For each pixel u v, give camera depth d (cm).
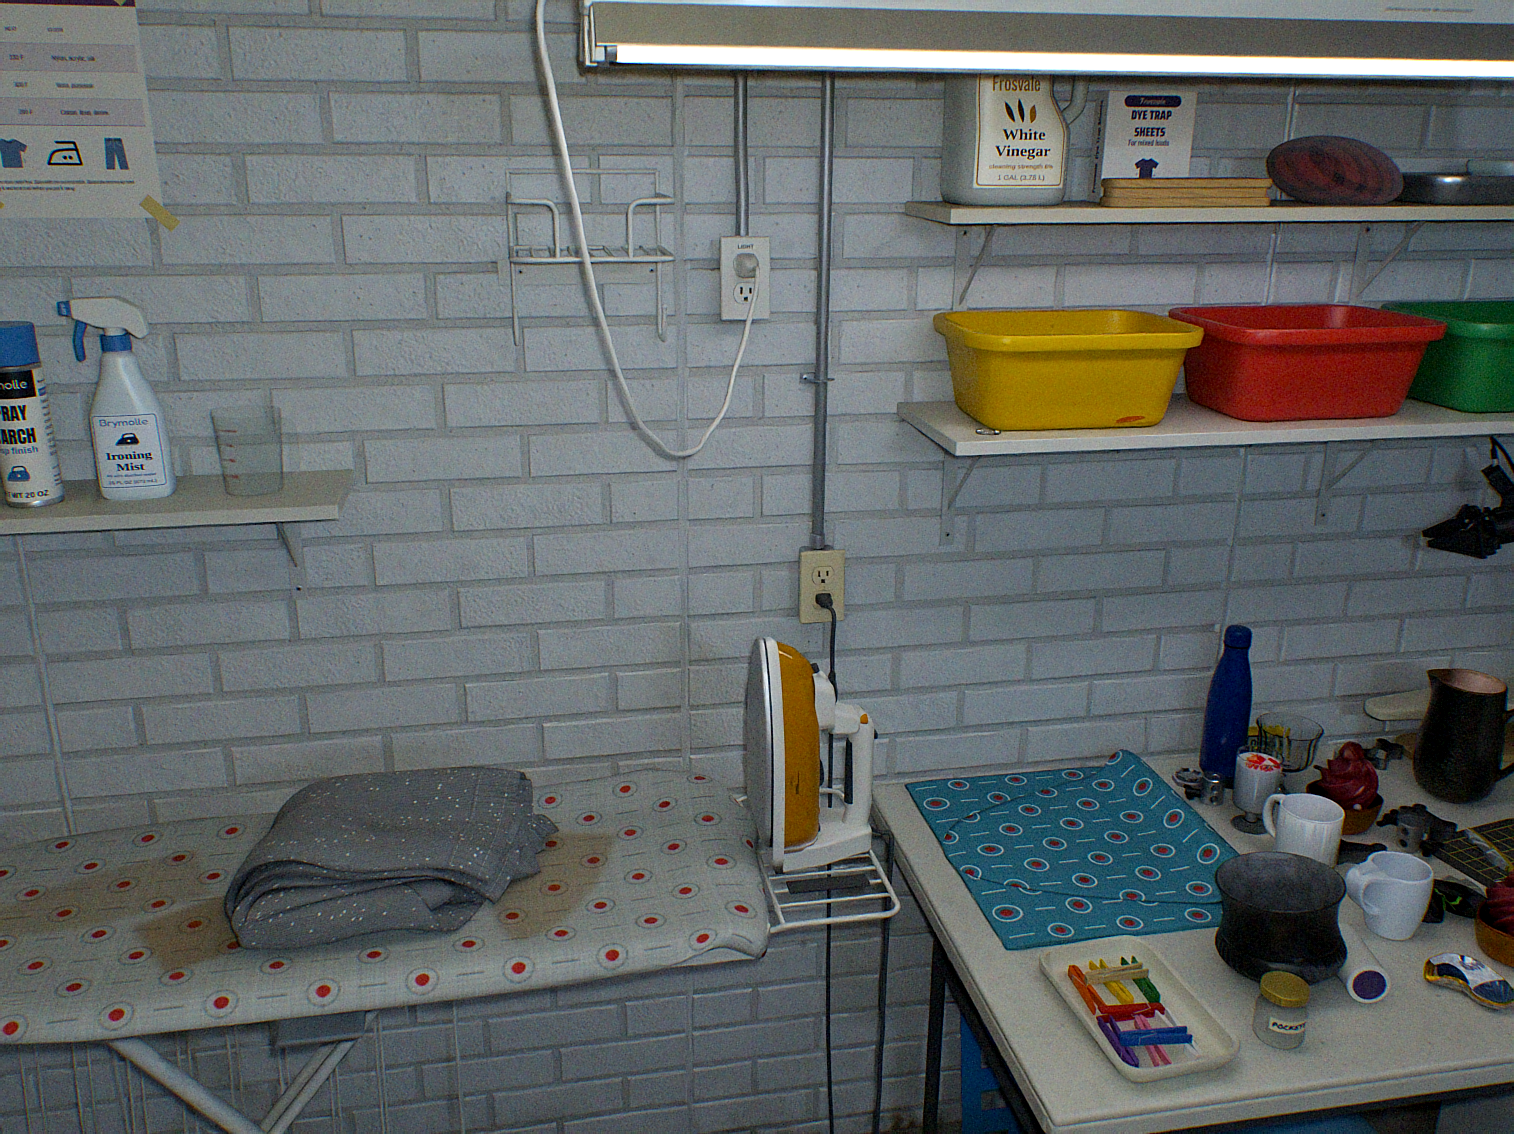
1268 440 174.4
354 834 144.8
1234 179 170.8
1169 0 118.8
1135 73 128.0
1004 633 206.9
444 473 181.6
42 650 178.8
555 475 184.8
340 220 168.9
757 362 185.1
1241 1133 204.8
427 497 182.2
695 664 198.8
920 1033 229.5
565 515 186.9
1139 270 191.8
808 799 153.1
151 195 163.2
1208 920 171.9
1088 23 112.5
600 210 174.8
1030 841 190.1
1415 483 212.7
